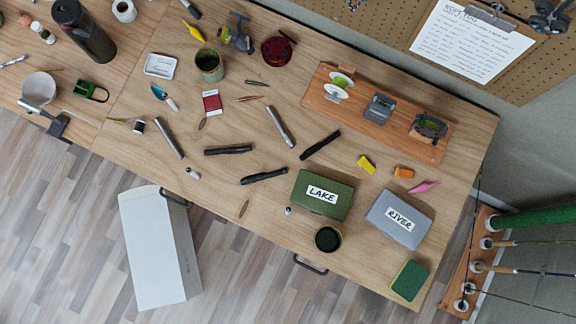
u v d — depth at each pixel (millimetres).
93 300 2105
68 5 1089
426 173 1284
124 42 1335
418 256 1251
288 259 2136
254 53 1332
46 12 1349
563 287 1492
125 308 2101
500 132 1433
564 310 1431
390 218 1231
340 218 1231
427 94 1316
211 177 1280
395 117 1288
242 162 1286
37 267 2125
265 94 1314
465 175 1284
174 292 1761
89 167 2193
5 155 2200
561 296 1480
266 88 1317
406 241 1223
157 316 2097
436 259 1250
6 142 2209
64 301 2104
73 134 1296
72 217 2159
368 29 1176
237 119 1304
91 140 1293
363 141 1296
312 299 2111
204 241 2146
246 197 1272
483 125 1304
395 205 1236
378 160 1289
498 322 1802
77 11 1087
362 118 1287
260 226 1261
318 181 1245
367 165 1272
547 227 1770
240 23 1317
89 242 2143
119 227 2153
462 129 1302
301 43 1336
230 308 2104
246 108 1308
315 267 2131
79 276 2120
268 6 1366
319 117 1305
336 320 2098
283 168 1270
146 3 1353
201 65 1303
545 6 761
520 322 1648
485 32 937
